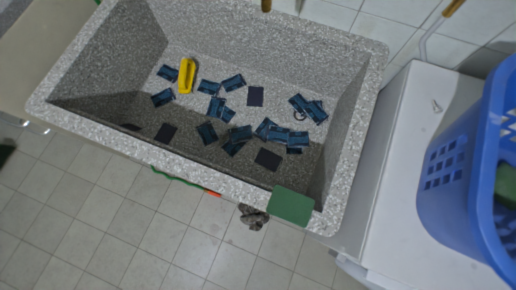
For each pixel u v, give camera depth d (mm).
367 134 826
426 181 532
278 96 998
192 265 1287
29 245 1329
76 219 1367
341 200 572
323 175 711
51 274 1284
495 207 549
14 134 1528
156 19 958
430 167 579
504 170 544
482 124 361
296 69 908
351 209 707
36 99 665
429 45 657
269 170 906
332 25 719
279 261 1287
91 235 1340
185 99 1000
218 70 1040
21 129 1538
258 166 911
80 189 1417
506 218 542
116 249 1316
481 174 331
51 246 1326
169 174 1437
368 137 803
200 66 1047
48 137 1519
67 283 1270
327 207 568
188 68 1004
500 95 366
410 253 527
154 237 1332
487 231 309
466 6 533
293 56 846
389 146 610
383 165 605
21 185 1429
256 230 1295
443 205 433
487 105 366
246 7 752
